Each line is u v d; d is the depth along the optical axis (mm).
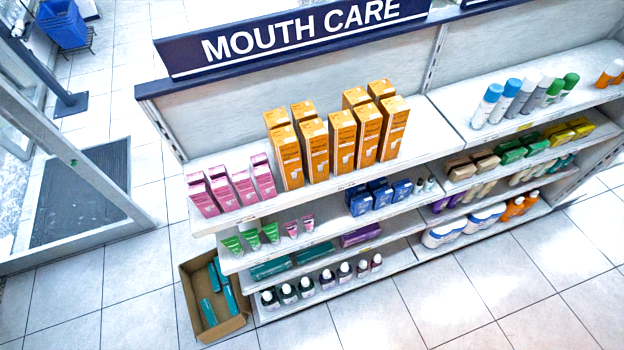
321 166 866
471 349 1549
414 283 1745
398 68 1005
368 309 1678
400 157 970
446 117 1059
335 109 1054
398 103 809
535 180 1550
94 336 1663
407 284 1744
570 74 1003
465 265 1790
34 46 2908
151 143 2453
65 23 2904
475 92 1124
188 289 1687
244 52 782
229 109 902
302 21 770
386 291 1727
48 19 2837
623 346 1527
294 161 811
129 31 3439
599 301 1648
